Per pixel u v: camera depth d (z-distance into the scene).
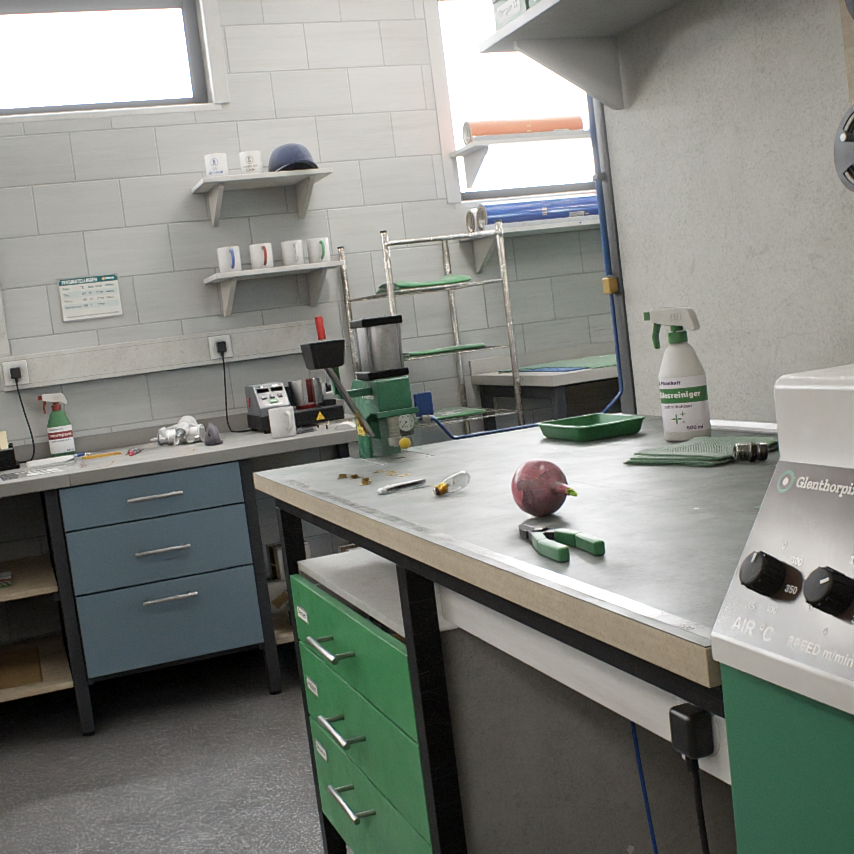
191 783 3.078
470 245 4.736
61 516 3.561
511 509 1.530
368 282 4.595
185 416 4.081
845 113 1.665
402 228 4.633
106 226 4.241
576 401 4.935
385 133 4.591
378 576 2.075
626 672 1.028
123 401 4.291
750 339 2.141
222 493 3.662
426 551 1.399
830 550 0.735
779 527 0.790
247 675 4.029
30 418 4.180
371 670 1.830
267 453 3.694
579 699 1.738
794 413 0.800
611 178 2.524
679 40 2.206
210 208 4.349
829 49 1.829
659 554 1.158
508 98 4.900
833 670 0.690
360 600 1.908
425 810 1.668
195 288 4.363
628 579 1.071
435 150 4.666
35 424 4.187
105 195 4.235
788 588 0.756
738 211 2.117
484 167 4.876
